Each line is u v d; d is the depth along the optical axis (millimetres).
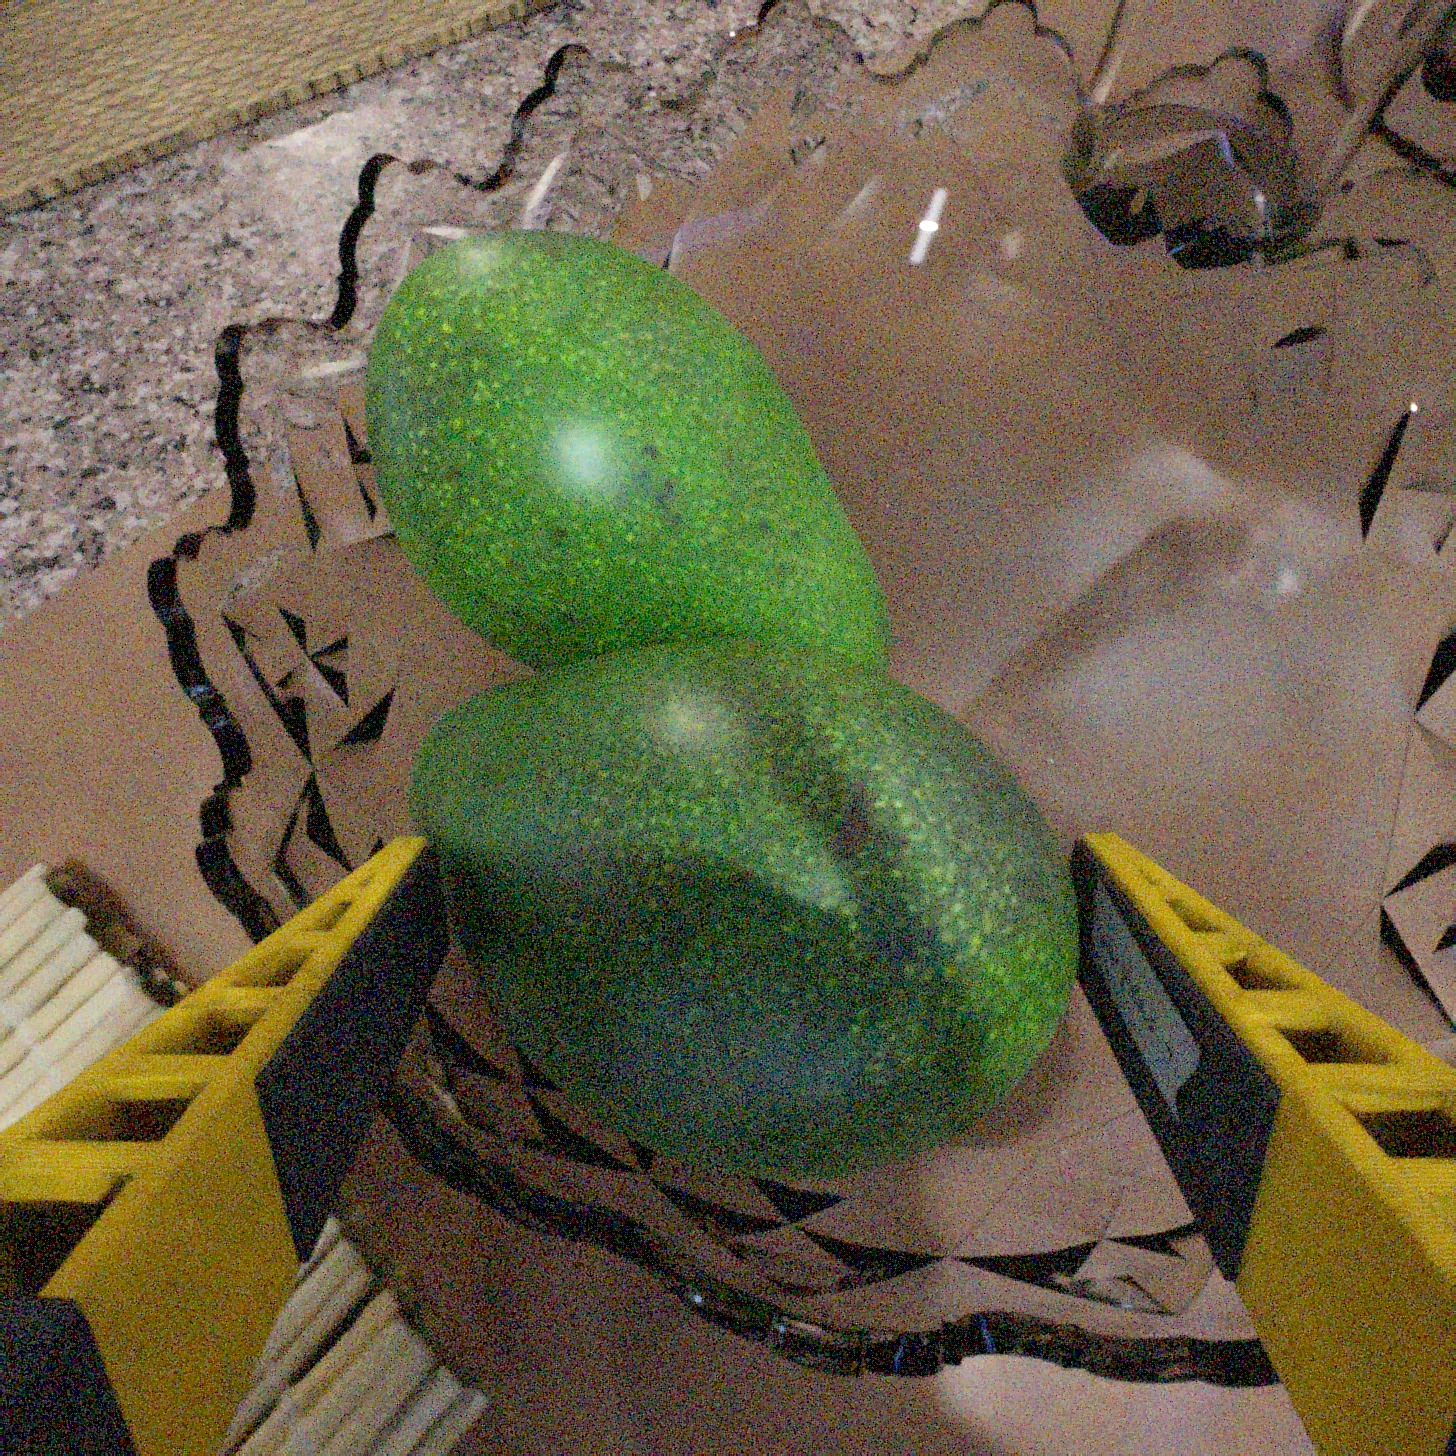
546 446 128
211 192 256
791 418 147
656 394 130
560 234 140
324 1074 86
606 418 128
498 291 130
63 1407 54
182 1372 66
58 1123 71
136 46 274
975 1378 146
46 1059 155
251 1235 75
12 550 210
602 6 288
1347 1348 64
